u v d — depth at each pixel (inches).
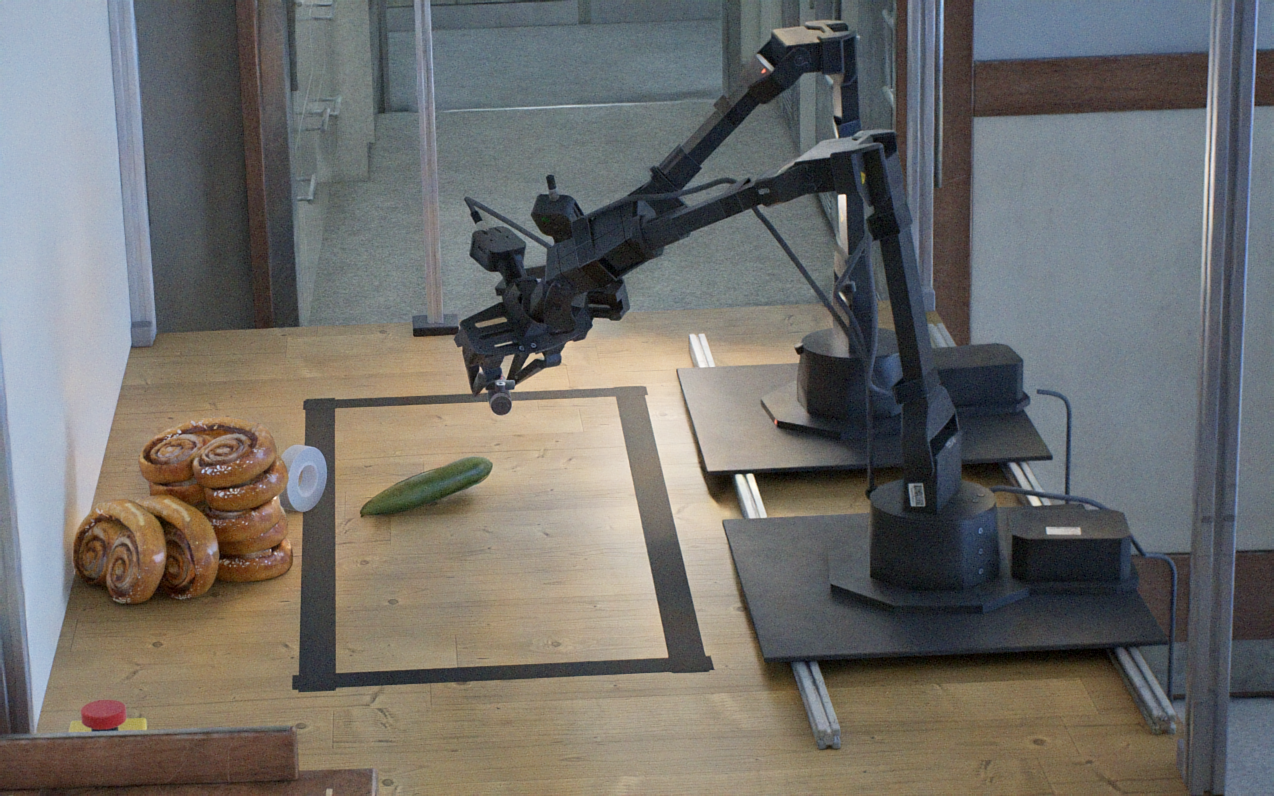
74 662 123.36
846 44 138.71
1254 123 179.50
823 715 113.69
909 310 121.21
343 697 118.90
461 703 117.86
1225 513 104.36
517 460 143.66
